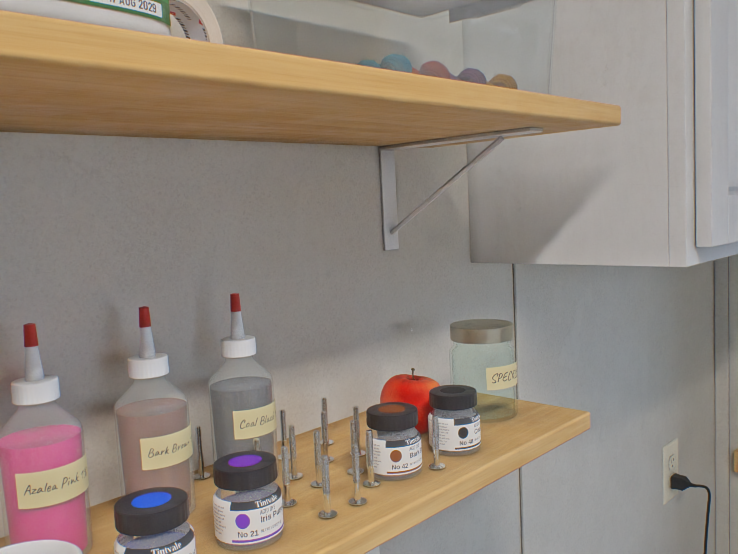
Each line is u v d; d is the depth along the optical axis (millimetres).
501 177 909
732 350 1645
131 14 358
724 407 1666
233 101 436
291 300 731
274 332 716
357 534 511
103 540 518
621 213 805
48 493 472
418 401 699
